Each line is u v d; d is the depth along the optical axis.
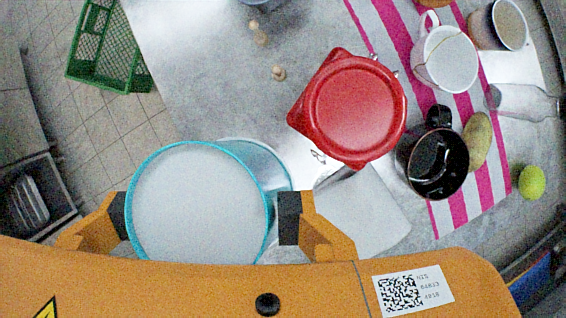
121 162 1.430
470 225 0.476
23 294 0.059
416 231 0.482
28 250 0.074
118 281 0.070
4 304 0.053
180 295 0.069
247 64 0.431
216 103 0.447
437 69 0.407
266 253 0.503
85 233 0.100
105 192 1.477
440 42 0.370
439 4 0.359
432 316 0.060
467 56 0.336
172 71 0.437
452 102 0.426
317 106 0.318
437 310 0.061
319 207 0.469
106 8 1.180
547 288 1.320
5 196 1.170
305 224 0.108
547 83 1.194
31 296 0.059
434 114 0.415
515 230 1.426
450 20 0.392
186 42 0.425
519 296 1.278
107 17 1.227
